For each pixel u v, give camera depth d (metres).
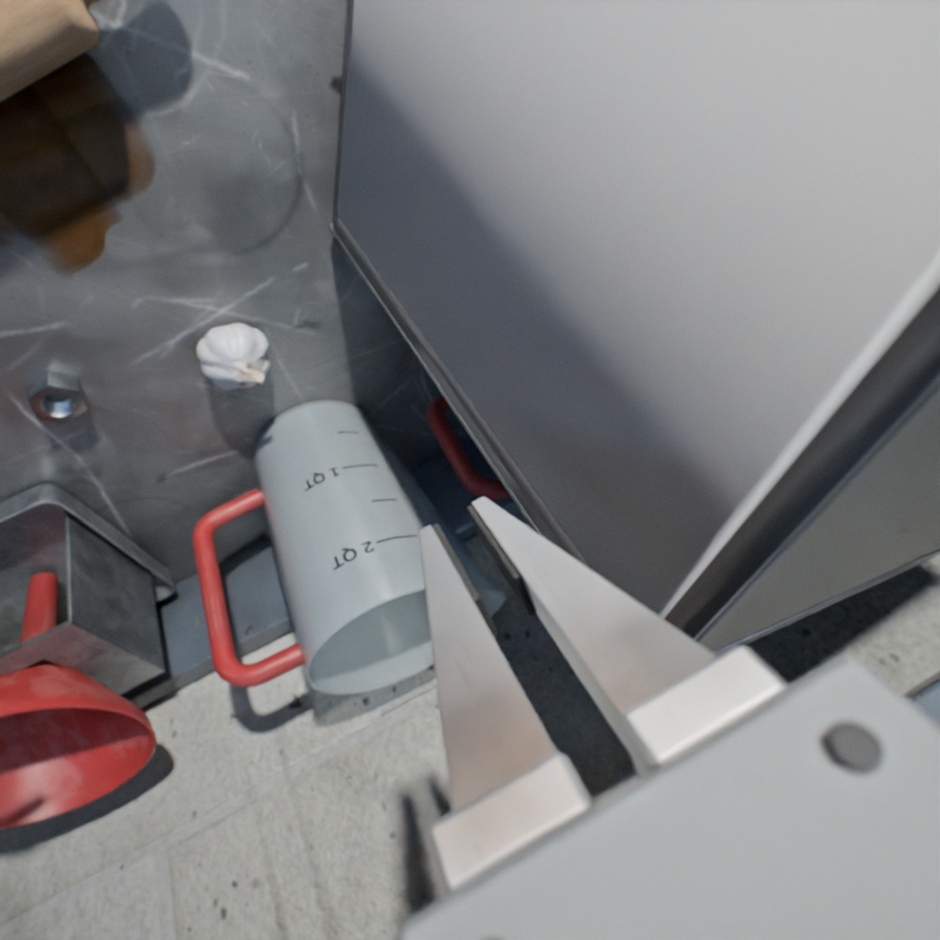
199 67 0.309
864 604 0.490
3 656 0.384
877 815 0.066
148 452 0.465
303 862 0.449
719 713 0.095
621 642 0.114
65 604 0.538
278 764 0.497
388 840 0.448
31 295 0.350
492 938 0.069
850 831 0.066
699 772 0.076
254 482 0.540
